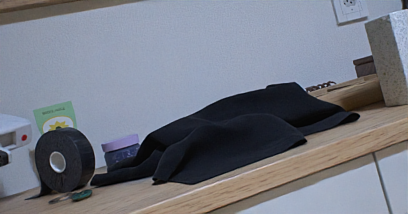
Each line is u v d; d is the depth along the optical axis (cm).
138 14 84.2
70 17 80.0
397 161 42.9
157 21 85.3
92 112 80.0
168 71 85.2
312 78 95.8
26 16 77.6
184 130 48.9
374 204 41.7
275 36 93.6
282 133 45.7
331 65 97.6
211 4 89.3
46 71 77.9
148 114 83.3
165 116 84.4
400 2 105.1
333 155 39.7
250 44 91.5
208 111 54.5
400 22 51.0
